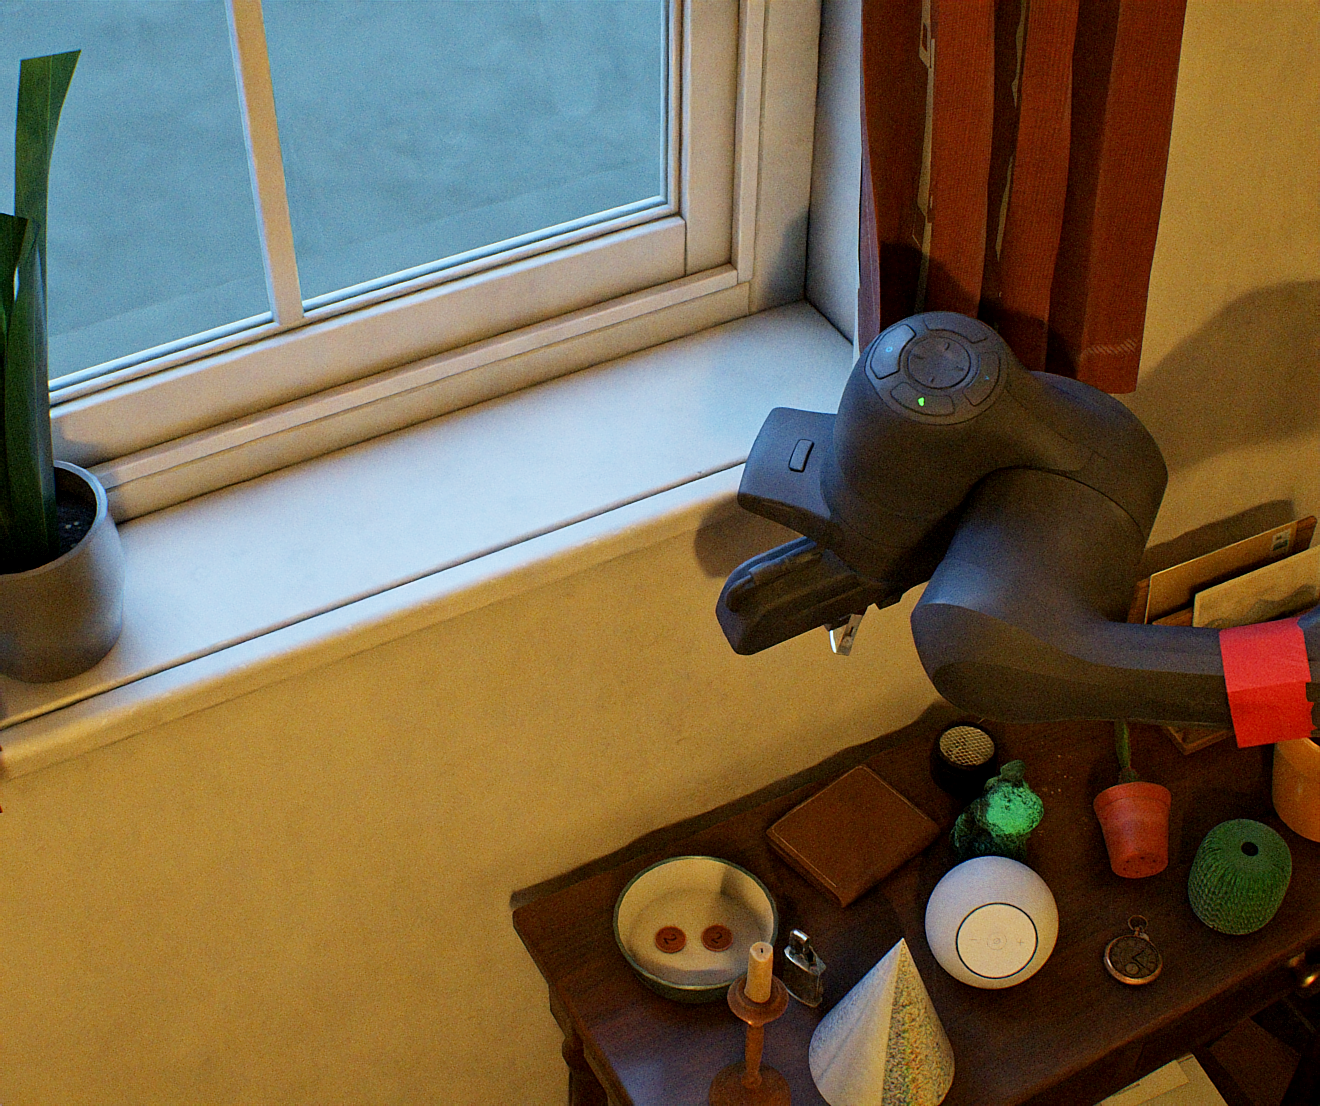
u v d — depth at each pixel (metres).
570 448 1.312
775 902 1.453
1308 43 1.332
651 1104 1.320
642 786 1.494
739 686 1.474
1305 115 1.383
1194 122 1.323
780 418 1.088
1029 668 0.910
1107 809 1.468
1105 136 1.161
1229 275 1.461
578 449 1.311
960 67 1.047
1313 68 1.353
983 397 0.922
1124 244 1.226
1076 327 1.273
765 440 1.082
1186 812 1.519
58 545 1.111
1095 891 1.461
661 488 1.285
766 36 1.272
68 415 1.197
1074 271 1.246
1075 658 0.900
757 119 1.313
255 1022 1.437
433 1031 1.569
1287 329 1.551
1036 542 0.927
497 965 1.553
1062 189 1.147
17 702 1.130
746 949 1.412
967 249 1.141
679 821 1.551
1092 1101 1.490
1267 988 1.531
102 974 1.311
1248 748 1.571
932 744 1.574
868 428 0.948
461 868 1.443
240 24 1.098
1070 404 0.953
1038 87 1.095
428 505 1.267
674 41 1.268
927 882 1.468
